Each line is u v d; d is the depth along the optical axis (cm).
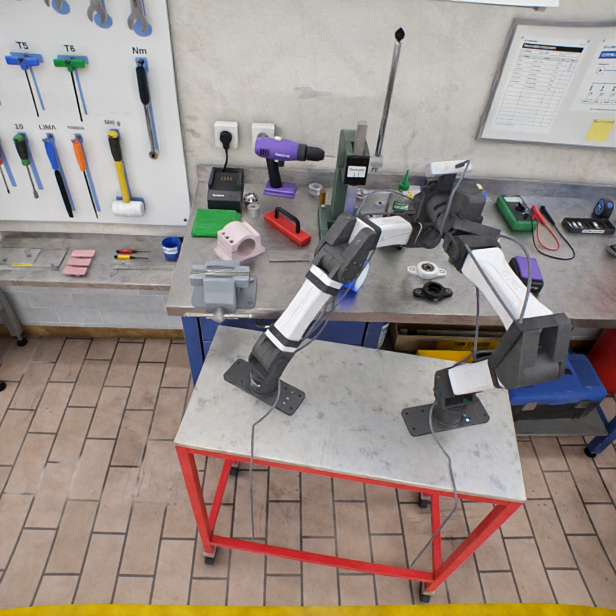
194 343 140.9
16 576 155.5
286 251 142.1
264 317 127.6
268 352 103.9
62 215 177.3
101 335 228.9
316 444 104.5
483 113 153.7
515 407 180.2
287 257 140.1
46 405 201.8
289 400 110.9
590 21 133.7
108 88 144.2
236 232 134.3
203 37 136.5
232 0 129.7
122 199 172.8
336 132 158.1
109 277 173.6
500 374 80.3
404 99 150.6
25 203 173.1
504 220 161.5
